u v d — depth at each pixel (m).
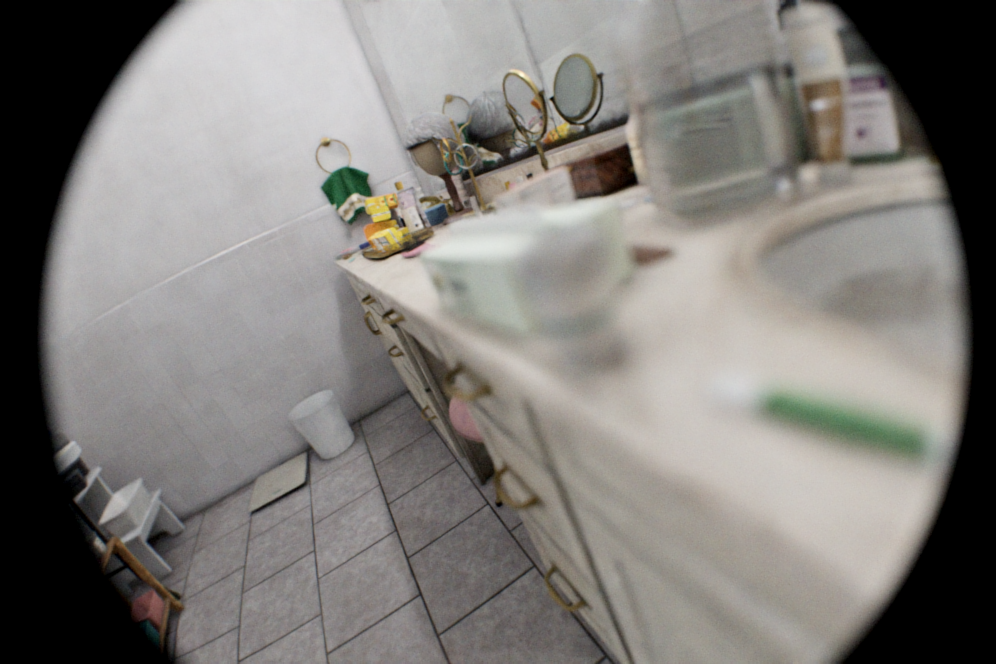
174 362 1.802
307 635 1.102
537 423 0.426
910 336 0.360
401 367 1.784
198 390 1.874
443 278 0.450
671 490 0.178
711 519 0.160
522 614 0.968
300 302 2.016
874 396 0.154
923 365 0.153
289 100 1.806
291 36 1.740
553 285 0.229
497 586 1.064
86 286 1.566
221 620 1.241
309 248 1.986
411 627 1.032
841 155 0.378
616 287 0.362
